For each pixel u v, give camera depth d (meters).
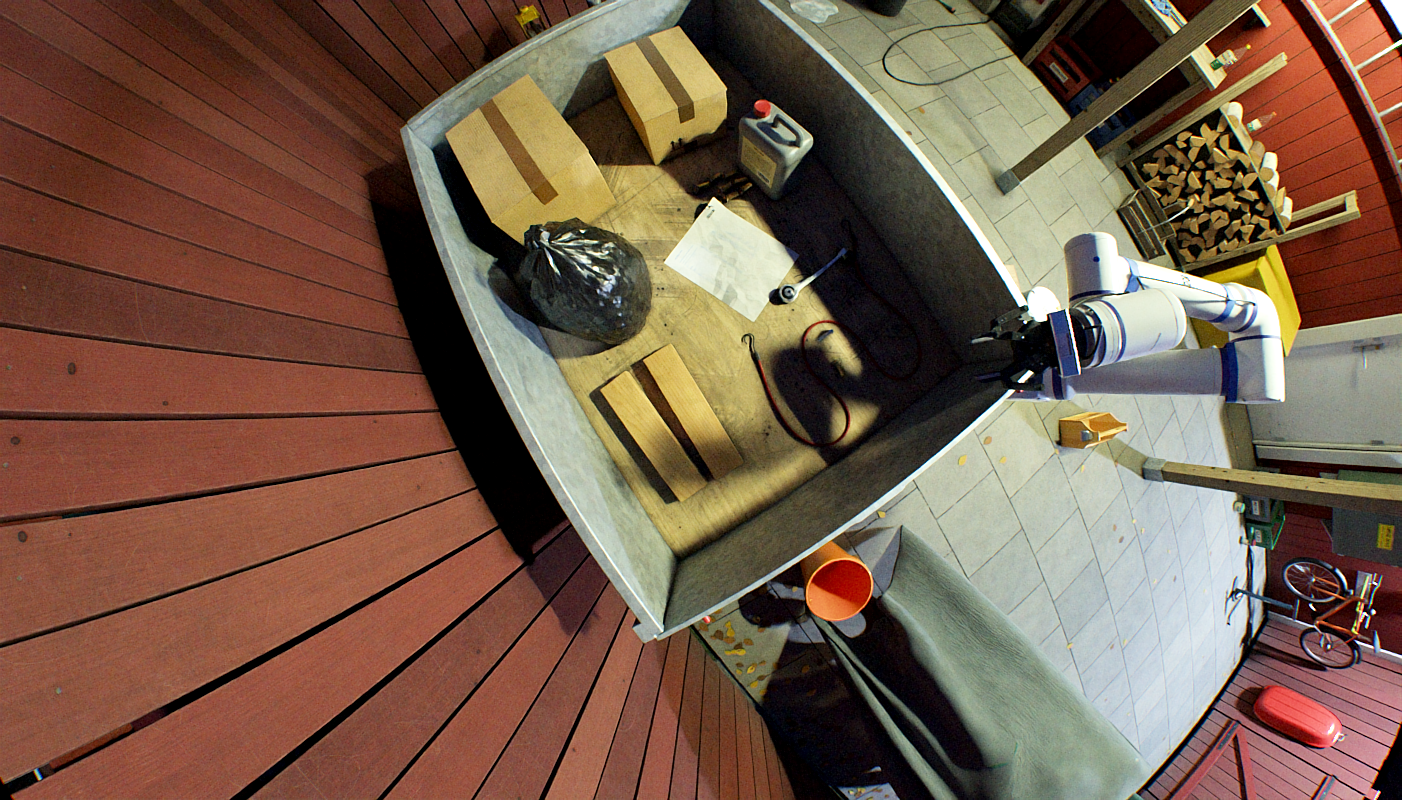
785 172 0.865
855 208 1.011
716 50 1.076
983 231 1.537
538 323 0.972
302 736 0.173
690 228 0.999
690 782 0.653
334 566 0.355
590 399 0.951
